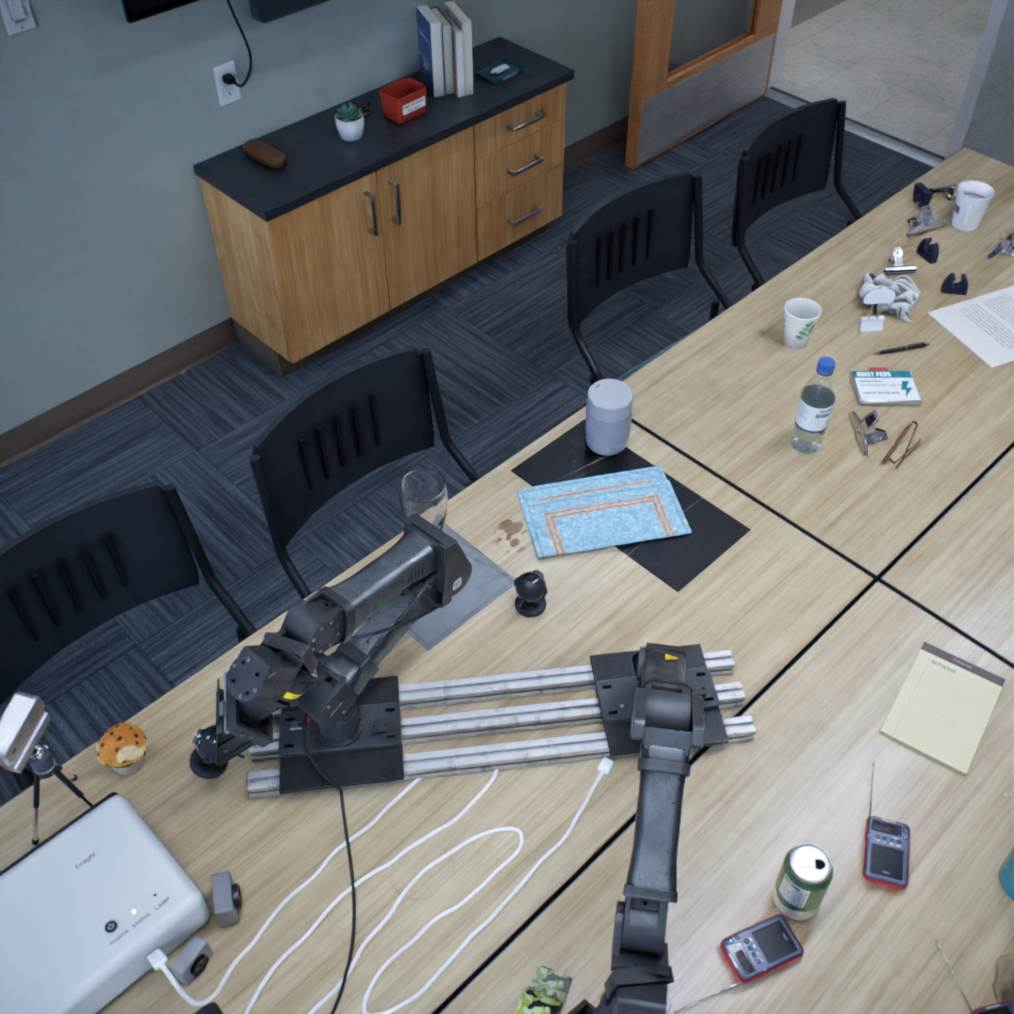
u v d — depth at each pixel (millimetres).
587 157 4442
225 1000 1471
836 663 1853
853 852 1620
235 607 2126
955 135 4296
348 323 3466
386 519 3074
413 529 1632
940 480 2155
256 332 3461
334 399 2181
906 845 1606
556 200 3900
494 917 1547
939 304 2553
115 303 3209
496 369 3528
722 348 2437
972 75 4125
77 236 3009
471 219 3627
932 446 2221
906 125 4652
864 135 4586
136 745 1669
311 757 1664
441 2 3492
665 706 1382
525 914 1554
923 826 1649
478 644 1877
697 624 1909
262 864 1603
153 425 3338
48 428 3265
